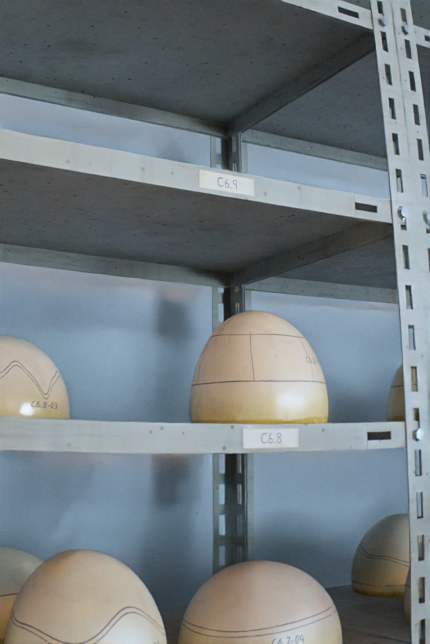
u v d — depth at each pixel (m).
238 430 0.799
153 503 1.292
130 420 1.324
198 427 0.781
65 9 1.106
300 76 1.291
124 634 0.704
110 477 1.275
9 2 1.088
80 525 1.224
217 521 1.219
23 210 1.047
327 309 1.585
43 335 1.306
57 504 1.220
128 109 1.395
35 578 0.745
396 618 0.989
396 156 1.025
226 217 1.067
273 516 1.381
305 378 0.898
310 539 1.398
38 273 1.338
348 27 1.142
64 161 0.811
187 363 1.408
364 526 1.459
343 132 1.513
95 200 1.002
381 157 1.637
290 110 1.420
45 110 1.444
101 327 1.357
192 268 1.350
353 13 1.105
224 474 1.253
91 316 1.356
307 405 0.884
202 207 1.025
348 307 1.611
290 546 1.375
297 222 1.089
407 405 0.904
